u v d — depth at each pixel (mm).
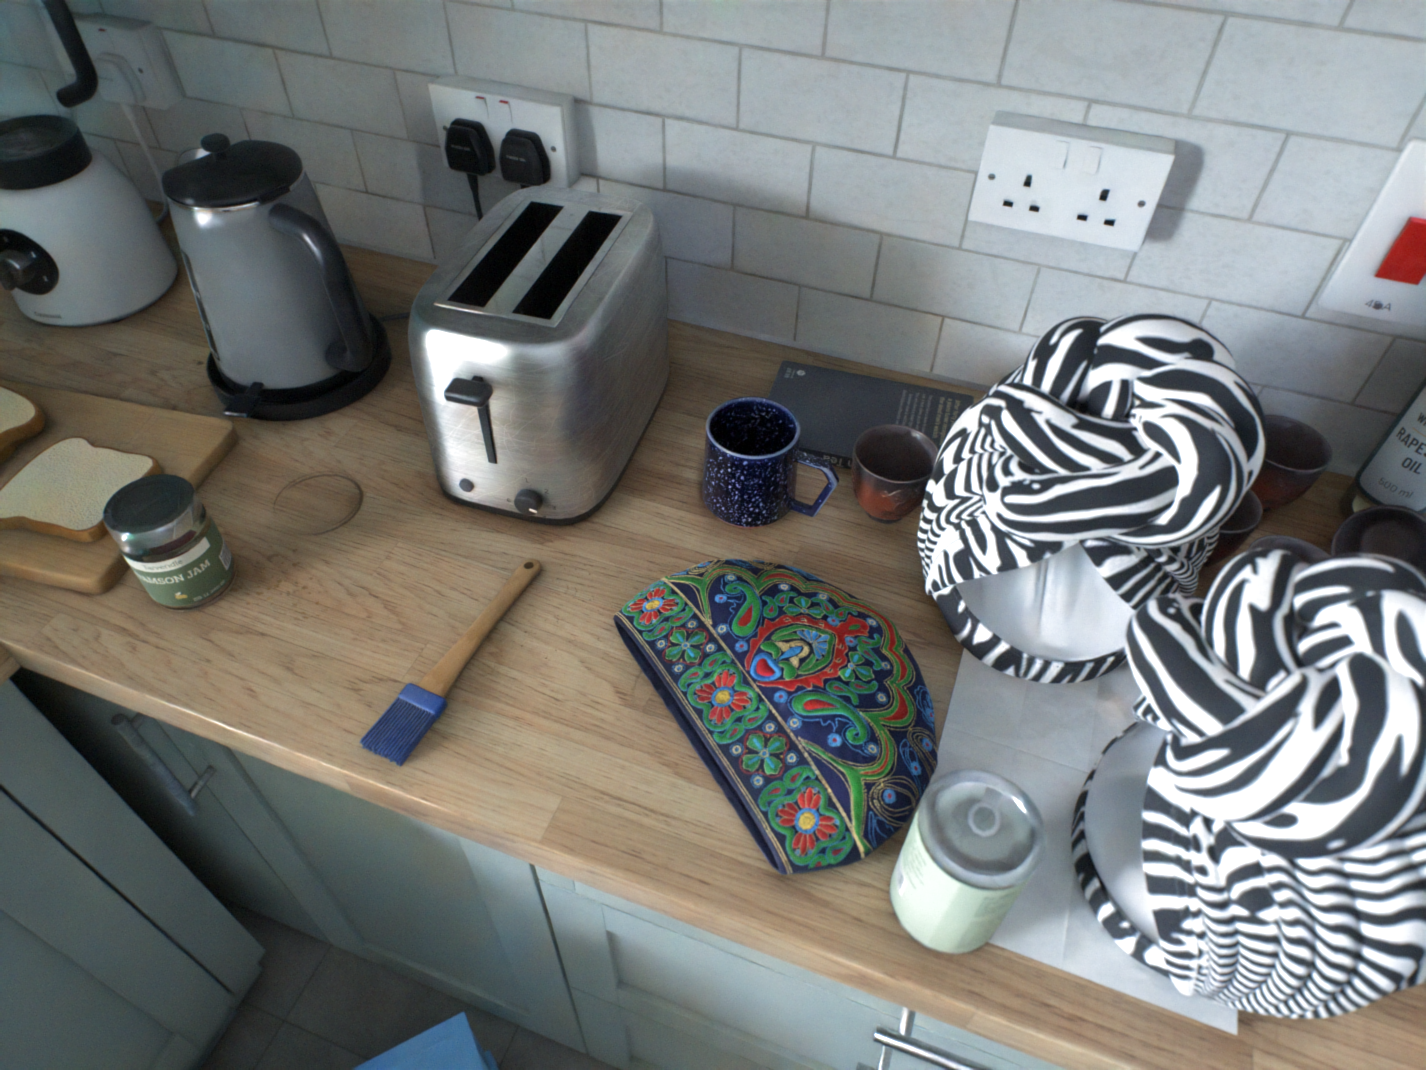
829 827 625
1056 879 634
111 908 1017
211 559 759
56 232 959
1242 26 692
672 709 715
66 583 783
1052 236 850
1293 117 720
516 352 717
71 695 933
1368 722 420
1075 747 702
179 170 827
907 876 577
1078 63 747
